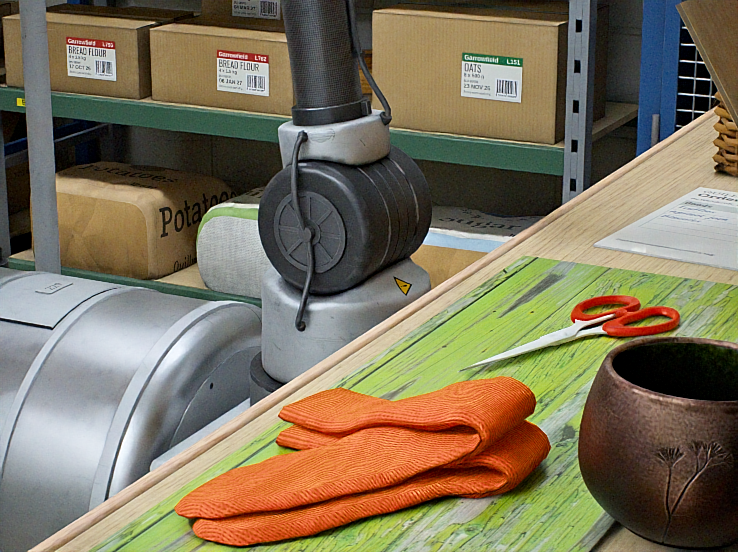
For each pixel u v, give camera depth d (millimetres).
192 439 1722
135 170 3993
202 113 3607
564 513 877
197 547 841
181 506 862
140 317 1839
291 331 1697
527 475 904
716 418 803
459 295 1227
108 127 4295
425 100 3399
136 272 3819
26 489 1750
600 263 1300
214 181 3982
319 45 1661
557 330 1145
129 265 3824
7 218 3967
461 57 3339
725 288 1231
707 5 970
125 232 3805
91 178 3900
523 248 1338
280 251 1701
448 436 906
